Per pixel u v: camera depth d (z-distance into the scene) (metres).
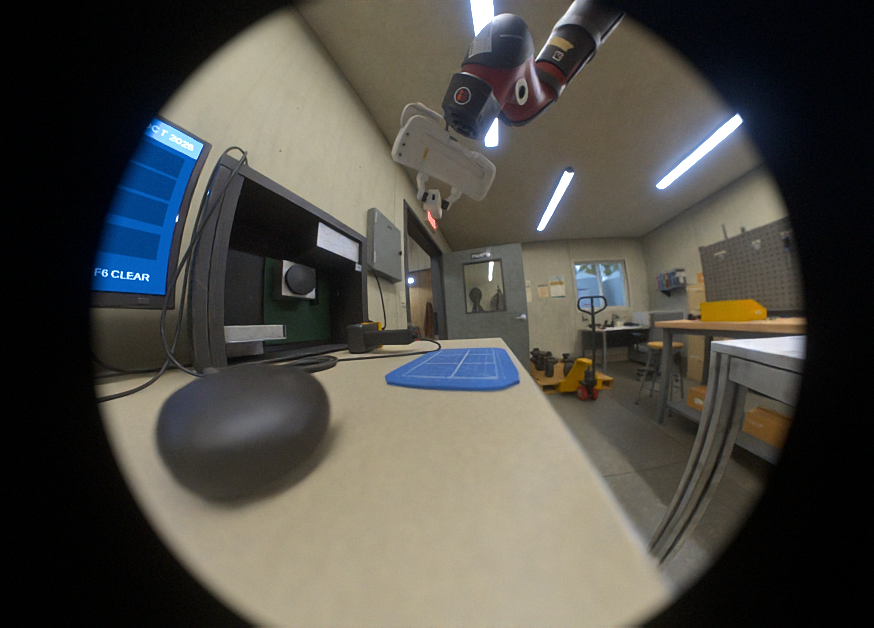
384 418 0.081
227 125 0.163
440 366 0.177
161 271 0.090
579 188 1.436
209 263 0.127
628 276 2.395
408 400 0.104
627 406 1.174
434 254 2.402
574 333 2.758
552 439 0.054
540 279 2.908
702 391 0.597
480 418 0.078
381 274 0.899
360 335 0.310
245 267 0.256
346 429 0.069
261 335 0.209
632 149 0.797
